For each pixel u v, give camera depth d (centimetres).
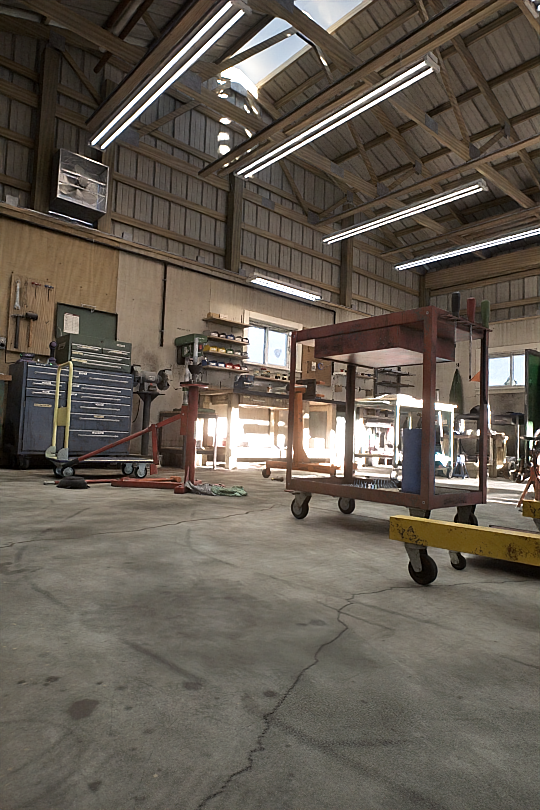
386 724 65.5
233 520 221.0
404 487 188.6
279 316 713.3
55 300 511.1
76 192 530.6
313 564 148.4
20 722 62.7
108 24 424.1
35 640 87.2
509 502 339.1
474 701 72.3
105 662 79.9
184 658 82.5
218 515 233.4
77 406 473.6
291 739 61.4
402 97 492.4
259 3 544.5
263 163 543.7
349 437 262.9
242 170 555.5
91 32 420.8
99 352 494.9
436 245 930.9
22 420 443.0
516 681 79.0
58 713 65.0
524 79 605.0
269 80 692.1
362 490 200.9
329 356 224.3
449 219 844.6
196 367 341.3
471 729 65.1
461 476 567.0
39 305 497.9
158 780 53.2
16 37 509.9
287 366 737.5
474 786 54.2
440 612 110.2
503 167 719.8
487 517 262.3
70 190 515.5
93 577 126.2
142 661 80.8
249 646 88.2
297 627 98.1
